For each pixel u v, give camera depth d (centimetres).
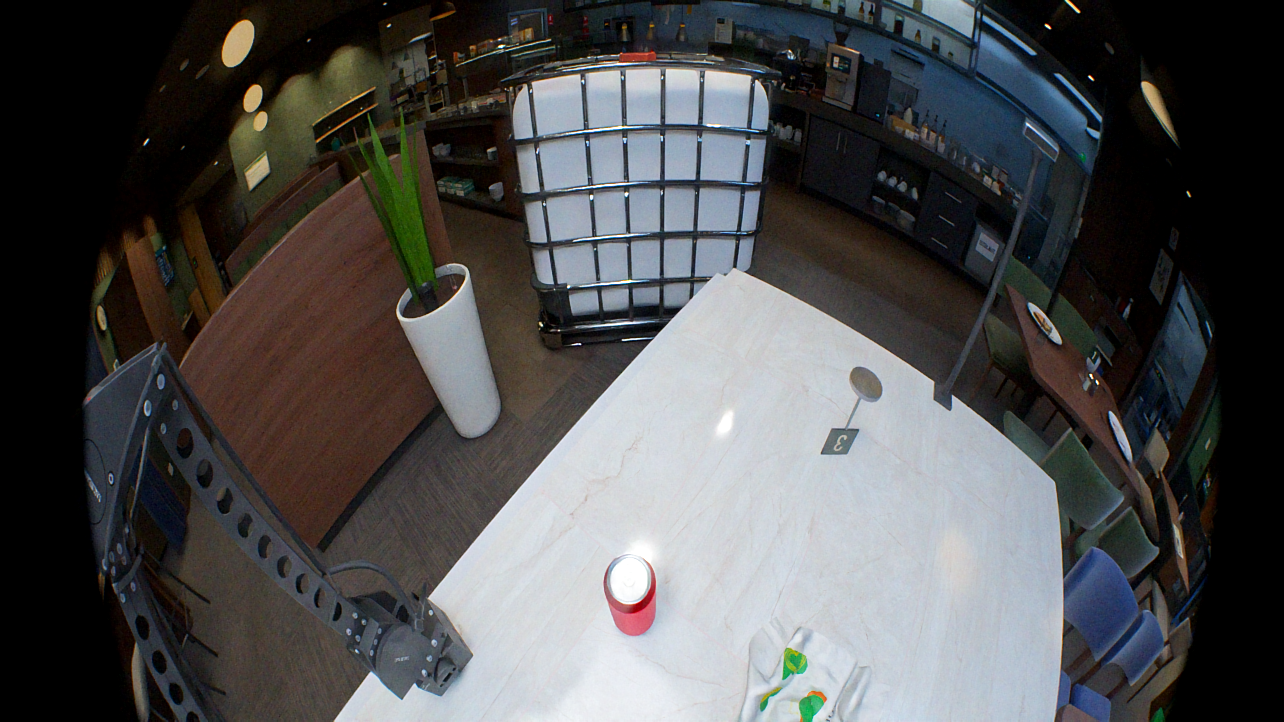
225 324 56.0
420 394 152.5
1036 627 37.6
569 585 52.3
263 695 69.9
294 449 96.8
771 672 42.5
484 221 308.7
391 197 92.0
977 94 291.6
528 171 136.3
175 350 100.0
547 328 188.8
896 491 60.0
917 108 384.3
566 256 163.8
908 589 48.9
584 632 48.3
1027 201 36.9
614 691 43.6
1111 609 28.7
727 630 48.3
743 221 159.6
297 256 78.0
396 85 696.6
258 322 69.9
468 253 271.1
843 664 41.4
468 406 147.6
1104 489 45.3
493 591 51.0
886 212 314.6
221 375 58.2
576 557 54.9
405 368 140.3
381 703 37.8
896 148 251.3
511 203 282.9
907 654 42.7
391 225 110.0
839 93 262.9
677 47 574.8
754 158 140.2
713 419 70.6
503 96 298.8
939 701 36.8
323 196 168.2
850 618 47.6
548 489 61.9
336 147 178.0
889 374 78.4
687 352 81.5
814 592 50.7
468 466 152.4
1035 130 27.9
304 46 202.8
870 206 309.8
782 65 285.9
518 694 42.4
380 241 108.4
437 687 39.2
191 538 96.0
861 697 38.3
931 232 268.3
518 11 498.1
